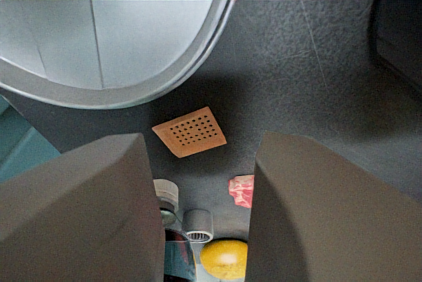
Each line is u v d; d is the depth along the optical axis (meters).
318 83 0.114
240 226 0.246
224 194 0.195
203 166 0.165
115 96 0.094
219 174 0.173
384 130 0.138
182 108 0.125
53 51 0.085
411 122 0.134
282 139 0.063
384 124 0.135
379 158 0.159
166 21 0.078
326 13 0.090
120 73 0.093
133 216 0.061
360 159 0.160
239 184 0.167
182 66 0.080
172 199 0.168
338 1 0.087
